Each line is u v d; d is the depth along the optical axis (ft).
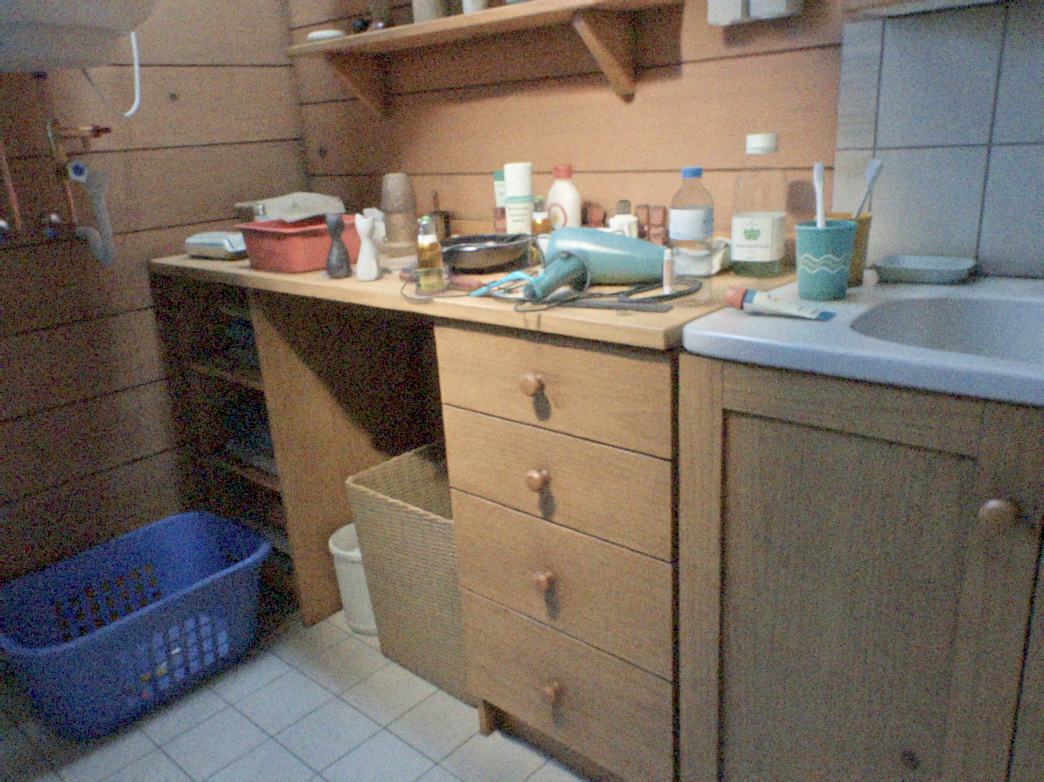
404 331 6.692
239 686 5.880
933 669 3.058
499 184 5.372
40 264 5.830
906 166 3.970
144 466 6.614
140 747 5.361
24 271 5.765
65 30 4.575
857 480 3.052
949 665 3.013
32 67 4.978
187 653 5.760
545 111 5.342
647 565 3.822
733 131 4.531
